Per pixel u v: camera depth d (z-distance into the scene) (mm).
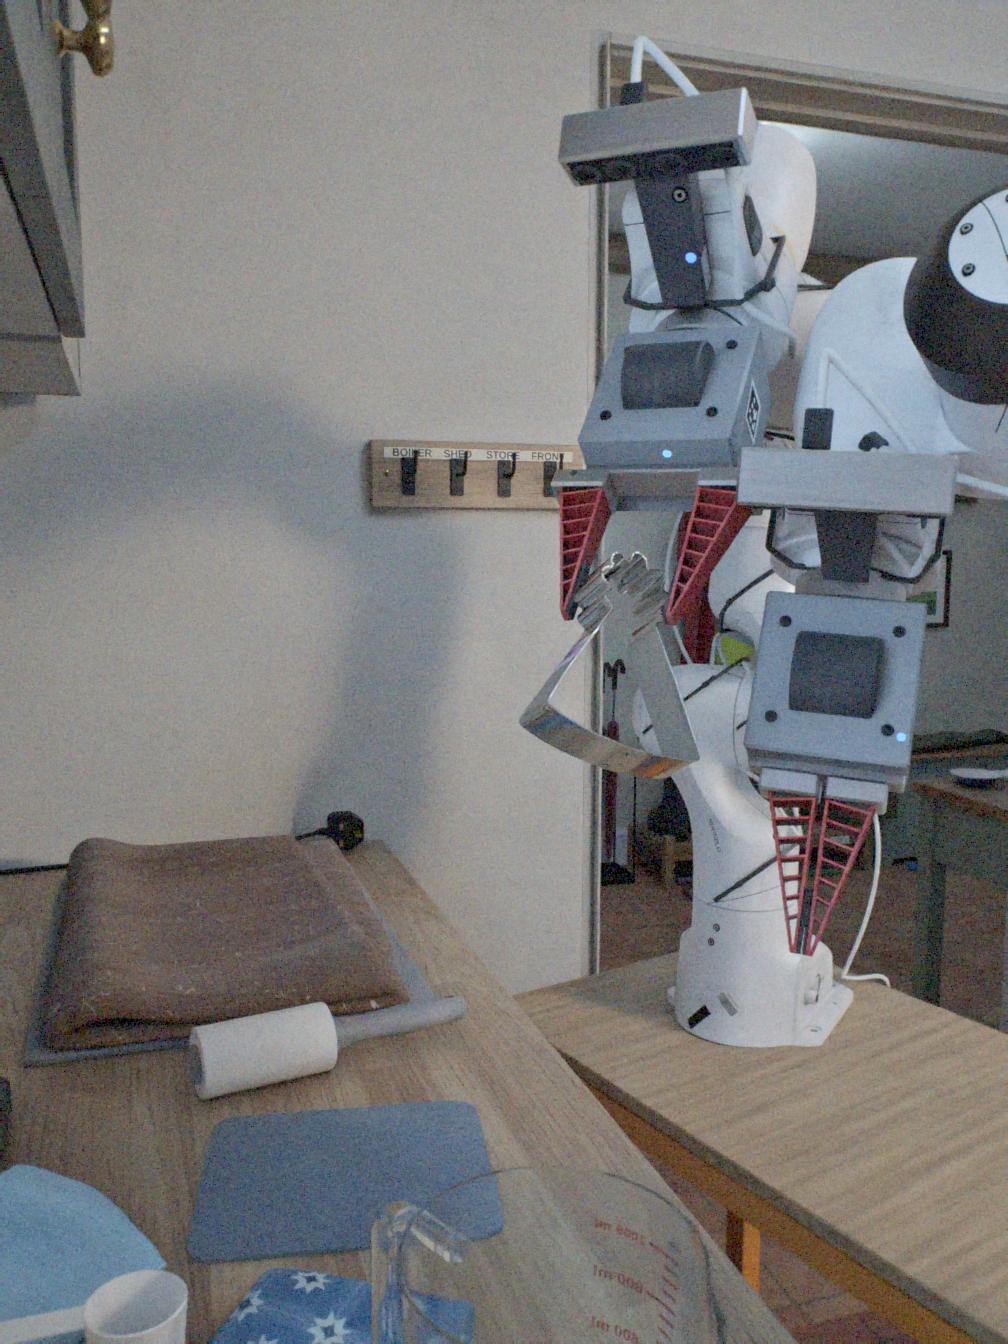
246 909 1166
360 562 1517
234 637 1475
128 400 1400
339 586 1511
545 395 1574
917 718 5034
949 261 493
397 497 1503
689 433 549
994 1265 809
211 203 1405
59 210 621
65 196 699
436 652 1565
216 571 1458
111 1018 930
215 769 1486
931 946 2502
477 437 1549
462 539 1559
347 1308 582
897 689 549
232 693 1482
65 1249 619
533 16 1508
